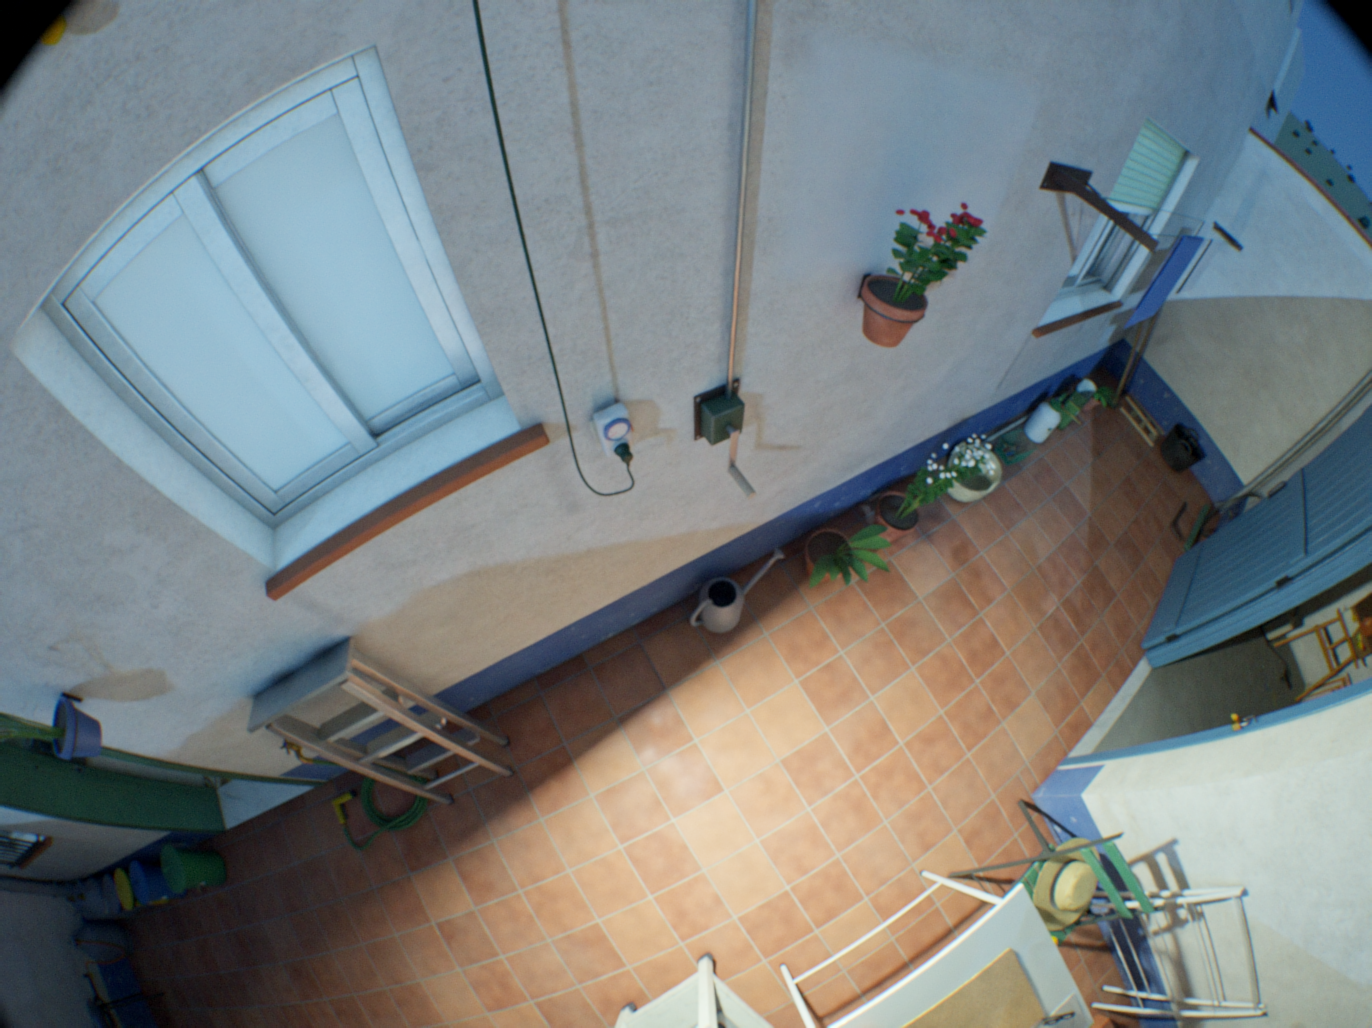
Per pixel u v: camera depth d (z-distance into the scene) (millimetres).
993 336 1517
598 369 825
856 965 1446
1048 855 1179
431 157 369
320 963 1288
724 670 2001
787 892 1605
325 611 901
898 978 1400
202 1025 800
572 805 1758
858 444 1723
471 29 251
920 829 1692
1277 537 1159
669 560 1710
